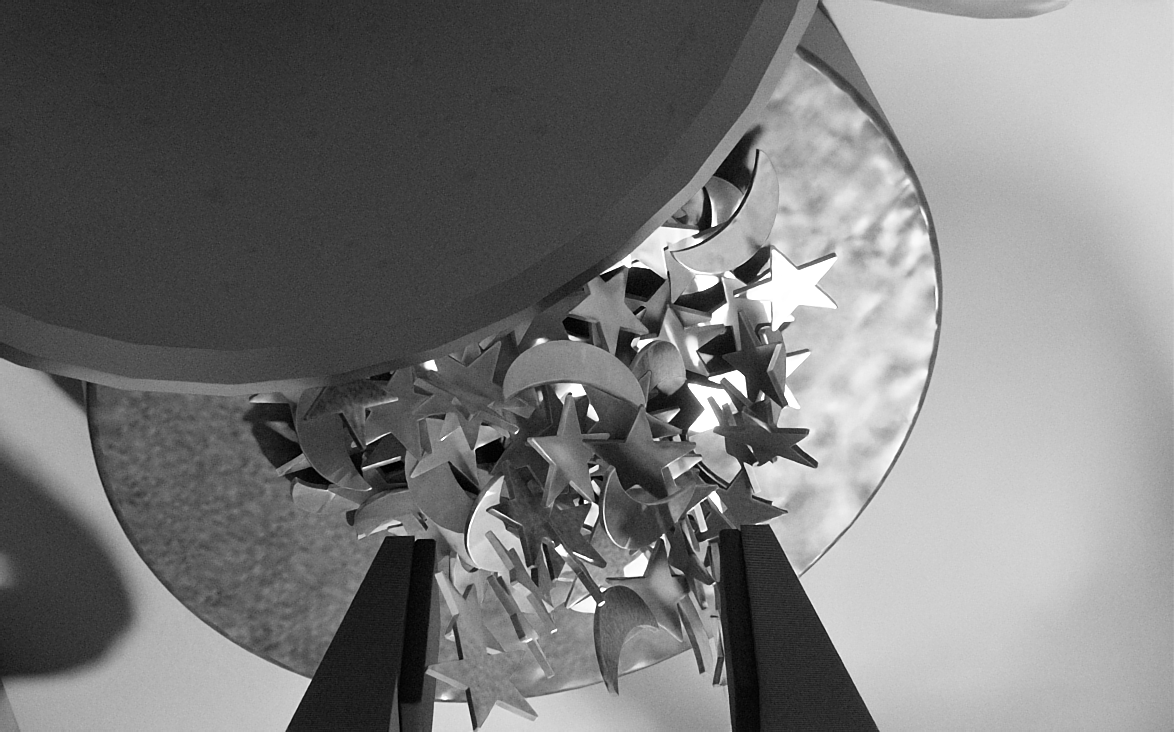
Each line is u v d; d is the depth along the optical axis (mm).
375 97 260
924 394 345
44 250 238
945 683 399
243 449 330
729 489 329
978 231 361
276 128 260
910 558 387
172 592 339
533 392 312
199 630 370
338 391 301
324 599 344
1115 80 353
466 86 256
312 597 343
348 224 248
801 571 355
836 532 353
